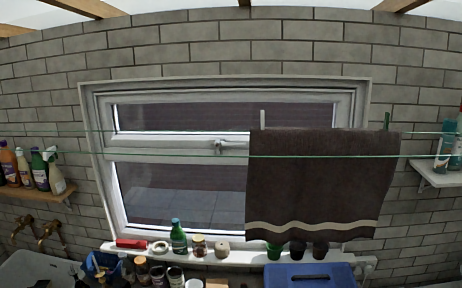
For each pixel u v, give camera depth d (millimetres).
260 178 759
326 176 729
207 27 934
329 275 1043
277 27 913
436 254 1193
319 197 749
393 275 1258
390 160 700
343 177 740
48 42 995
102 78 1031
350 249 1211
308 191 759
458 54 863
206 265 1317
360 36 893
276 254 1182
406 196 1090
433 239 1161
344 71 942
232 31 932
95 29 964
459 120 854
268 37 928
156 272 1221
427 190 1071
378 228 1158
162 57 984
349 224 773
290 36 920
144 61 995
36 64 1033
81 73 1031
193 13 921
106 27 959
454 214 1102
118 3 982
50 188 1148
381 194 741
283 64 956
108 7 968
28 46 1007
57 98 1079
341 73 945
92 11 864
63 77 1043
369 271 1183
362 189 738
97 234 1325
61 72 1036
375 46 898
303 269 1091
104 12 944
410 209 1111
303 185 762
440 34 849
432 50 874
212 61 975
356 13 867
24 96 1091
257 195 780
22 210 1345
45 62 1026
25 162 1117
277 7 889
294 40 923
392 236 1169
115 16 1031
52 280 1429
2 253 1486
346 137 700
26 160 1128
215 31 937
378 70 926
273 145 720
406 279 1265
